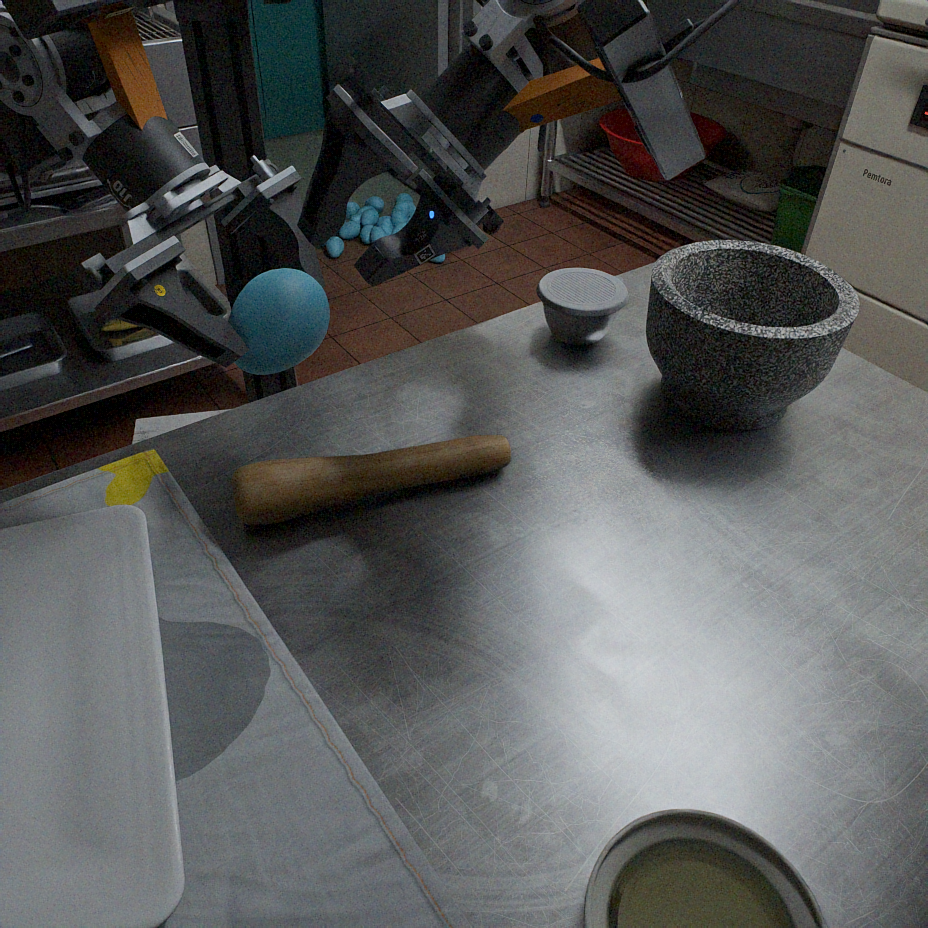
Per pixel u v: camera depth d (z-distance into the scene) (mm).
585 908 328
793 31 1982
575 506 547
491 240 2816
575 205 3073
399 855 365
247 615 468
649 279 804
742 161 2925
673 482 568
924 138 1704
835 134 2599
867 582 500
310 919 343
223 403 2046
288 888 352
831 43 1916
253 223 532
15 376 1721
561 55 450
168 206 455
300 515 520
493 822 378
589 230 2901
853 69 1896
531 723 419
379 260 512
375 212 2781
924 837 377
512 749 408
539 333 719
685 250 626
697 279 646
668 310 570
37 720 405
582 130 3068
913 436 617
